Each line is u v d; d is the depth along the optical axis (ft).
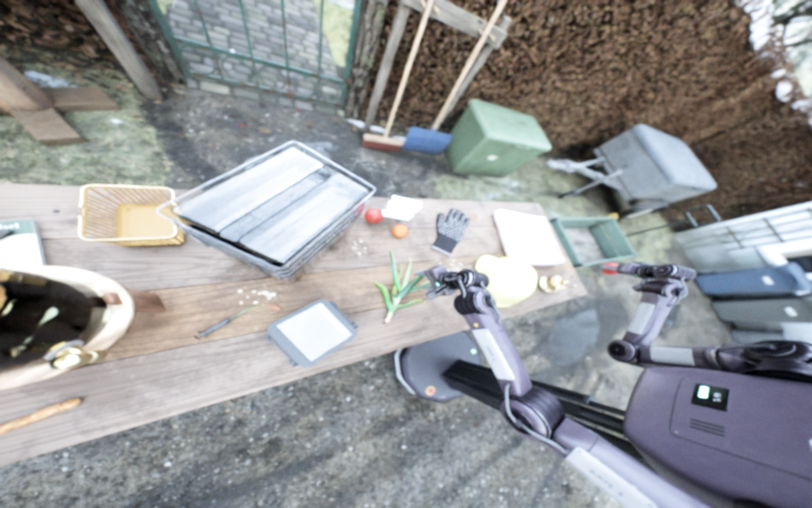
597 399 6.227
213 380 1.575
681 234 13.057
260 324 1.798
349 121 6.311
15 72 3.214
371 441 3.844
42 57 3.965
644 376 1.604
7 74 3.141
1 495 2.392
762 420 1.095
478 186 7.588
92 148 3.790
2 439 1.180
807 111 9.513
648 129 8.145
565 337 6.613
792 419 1.051
